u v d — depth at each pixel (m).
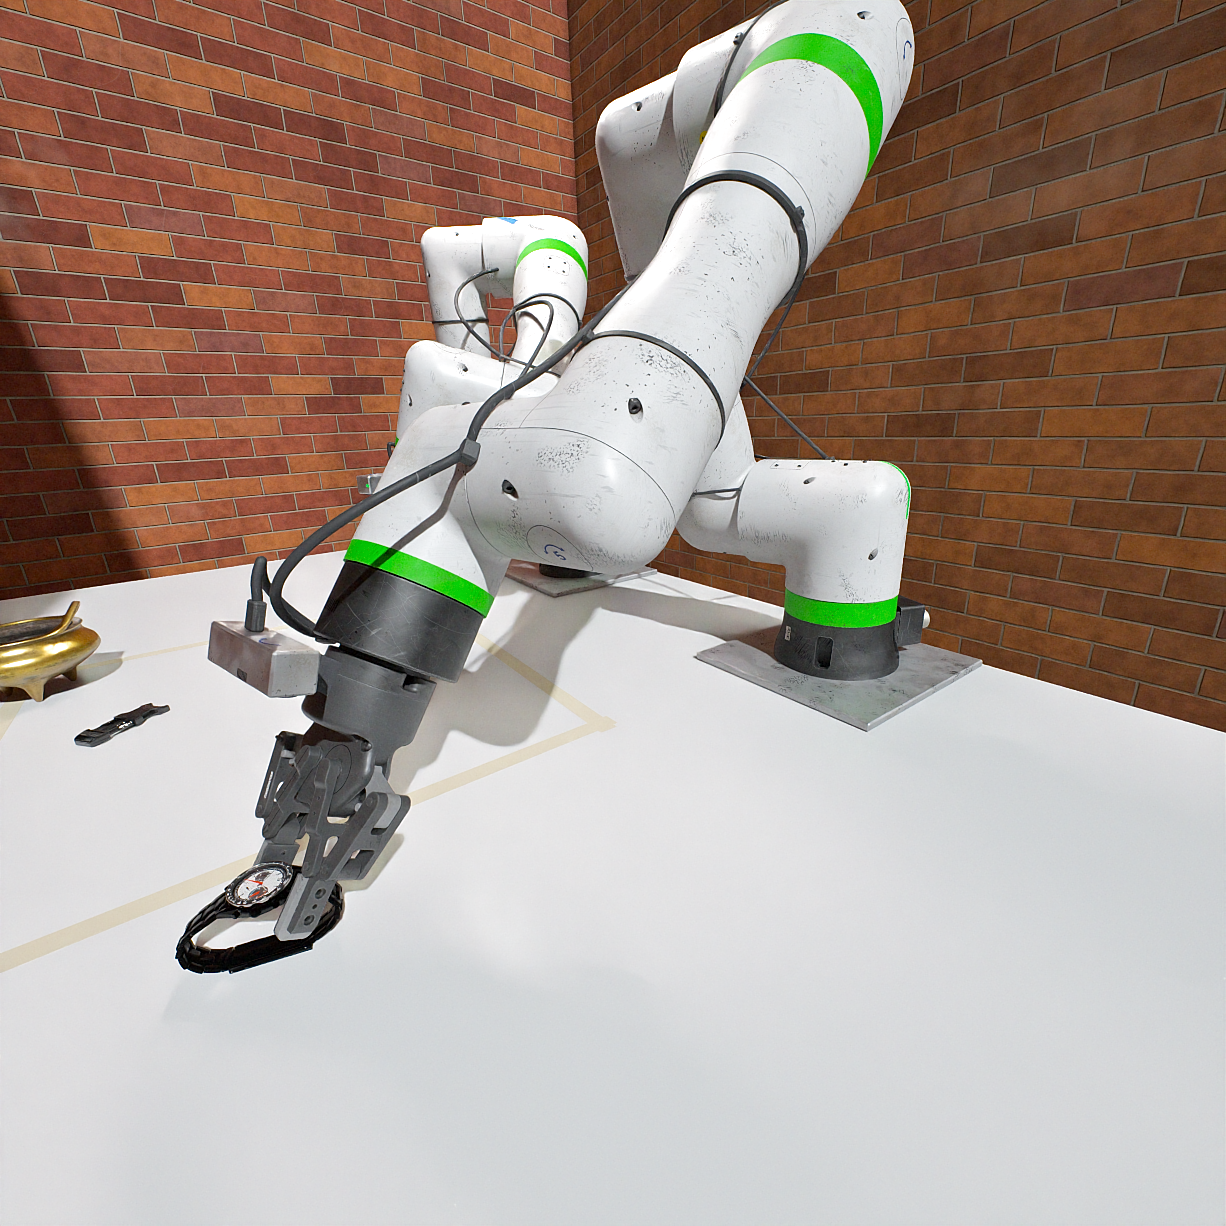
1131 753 0.551
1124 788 0.502
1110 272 1.362
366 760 0.359
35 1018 0.338
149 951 0.380
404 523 0.364
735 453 0.725
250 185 2.079
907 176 1.657
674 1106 0.283
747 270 0.358
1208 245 1.232
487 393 0.737
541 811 0.501
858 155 0.407
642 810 0.498
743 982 0.344
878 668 0.698
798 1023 0.319
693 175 0.399
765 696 0.690
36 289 1.827
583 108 2.644
